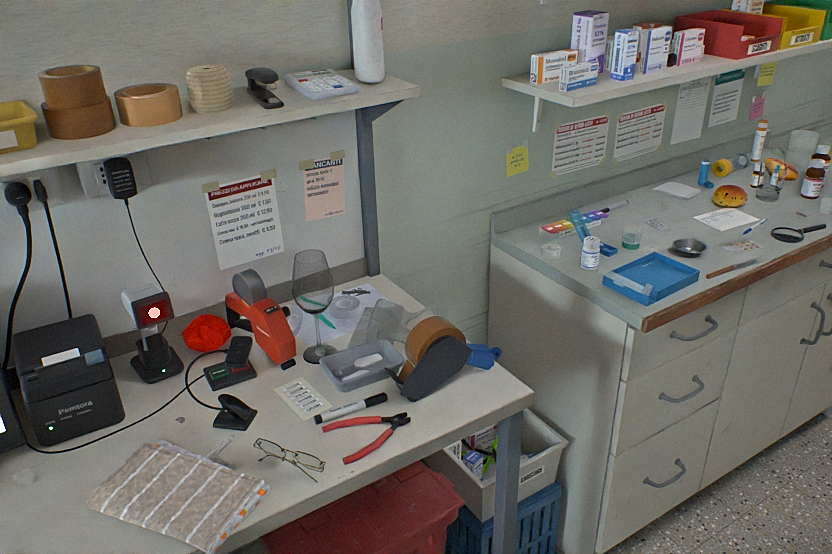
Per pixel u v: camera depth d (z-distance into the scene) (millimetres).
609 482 1804
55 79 1069
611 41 1734
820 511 2192
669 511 2207
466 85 1692
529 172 1925
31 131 1063
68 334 1279
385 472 1180
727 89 2262
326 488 1121
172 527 1039
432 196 1772
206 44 1324
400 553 1505
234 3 1322
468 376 1367
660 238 1875
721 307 1747
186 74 1326
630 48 1643
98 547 1030
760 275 1729
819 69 2515
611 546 1948
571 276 1705
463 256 1916
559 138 1935
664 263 1725
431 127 1685
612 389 1687
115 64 1252
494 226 1908
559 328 1794
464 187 1818
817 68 2506
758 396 2087
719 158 2359
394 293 1654
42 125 1184
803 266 1906
